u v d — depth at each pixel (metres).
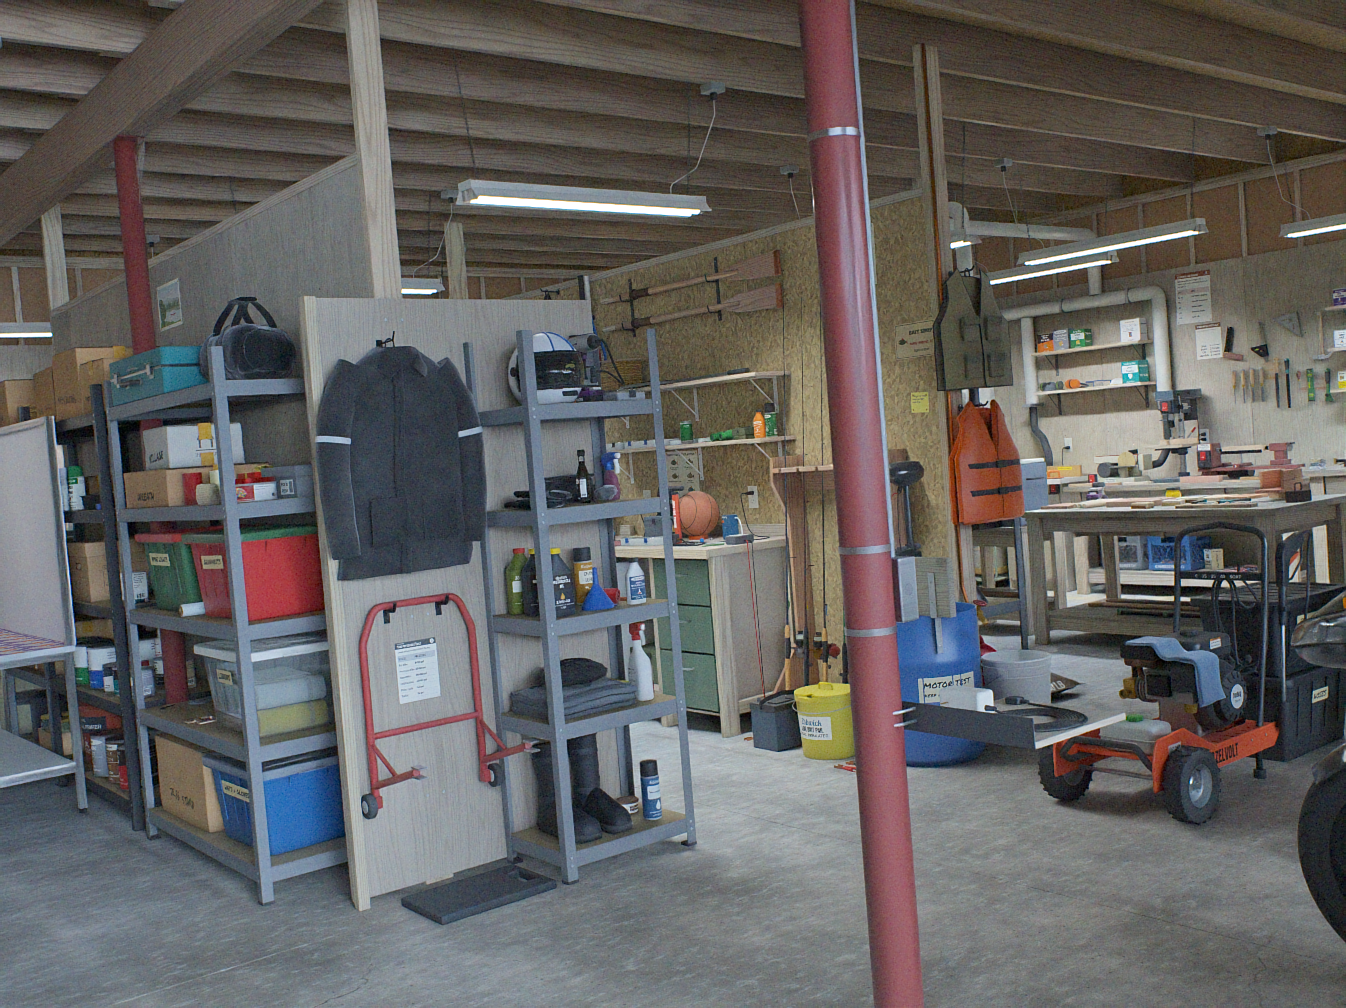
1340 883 3.130
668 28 5.930
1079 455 10.818
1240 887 3.782
